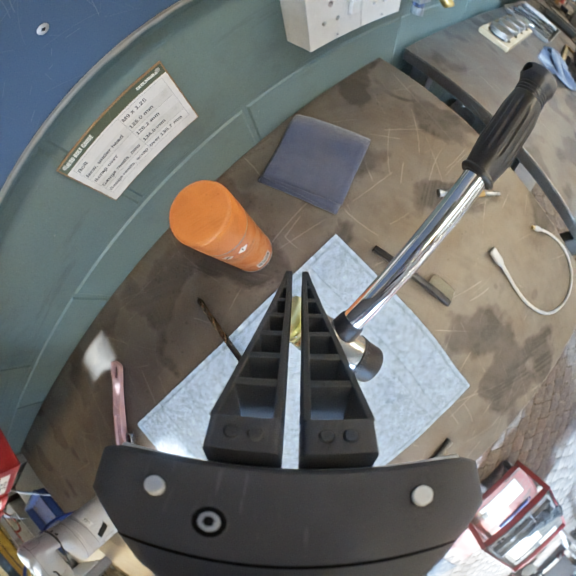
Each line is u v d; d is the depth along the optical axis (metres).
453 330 0.385
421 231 0.143
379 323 0.398
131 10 0.109
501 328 0.371
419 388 0.383
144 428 0.439
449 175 0.399
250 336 0.423
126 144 0.253
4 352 0.284
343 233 0.418
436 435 0.375
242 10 0.193
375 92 0.425
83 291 0.387
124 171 0.282
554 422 1.038
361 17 0.245
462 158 0.396
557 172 0.360
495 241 0.381
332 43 0.325
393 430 0.383
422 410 0.379
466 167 0.125
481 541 0.680
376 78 0.426
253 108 0.363
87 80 0.157
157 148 0.295
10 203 0.176
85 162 0.226
